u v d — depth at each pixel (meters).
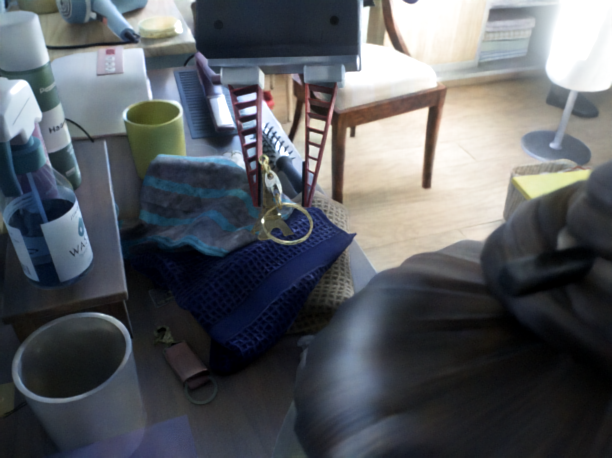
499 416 0.128
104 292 0.511
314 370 0.164
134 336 0.561
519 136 2.524
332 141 1.835
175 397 0.506
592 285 0.130
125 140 0.873
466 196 2.131
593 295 0.131
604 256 0.129
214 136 0.890
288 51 0.366
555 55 2.142
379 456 0.134
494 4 2.790
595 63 1.958
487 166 2.310
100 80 0.854
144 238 0.630
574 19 2.006
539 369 0.132
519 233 0.154
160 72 1.087
